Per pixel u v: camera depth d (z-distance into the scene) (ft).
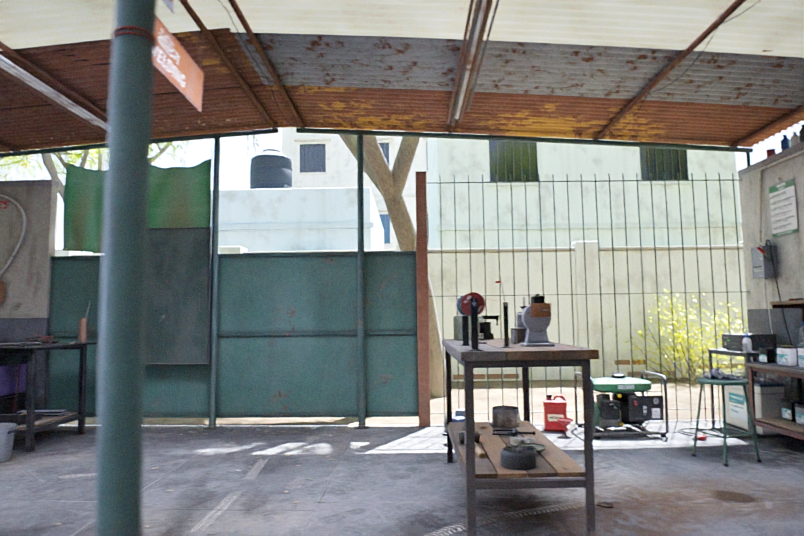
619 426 13.588
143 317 2.553
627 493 9.062
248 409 15.284
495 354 7.371
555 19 9.820
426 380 15.111
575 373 14.547
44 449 12.475
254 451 12.375
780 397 13.069
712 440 12.660
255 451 12.375
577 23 9.856
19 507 8.532
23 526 7.732
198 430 14.744
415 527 7.775
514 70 12.014
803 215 13.091
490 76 12.317
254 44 10.903
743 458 10.995
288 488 9.640
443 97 13.565
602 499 8.790
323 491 9.464
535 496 9.036
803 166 13.050
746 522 7.602
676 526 7.563
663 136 15.467
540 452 8.330
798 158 13.219
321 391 15.300
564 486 7.308
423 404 15.054
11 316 15.436
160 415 15.231
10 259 15.465
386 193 18.760
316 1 9.620
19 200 15.736
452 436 10.185
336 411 15.245
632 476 10.017
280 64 12.162
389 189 18.638
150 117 2.641
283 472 10.659
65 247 15.972
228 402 15.309
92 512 8.368
